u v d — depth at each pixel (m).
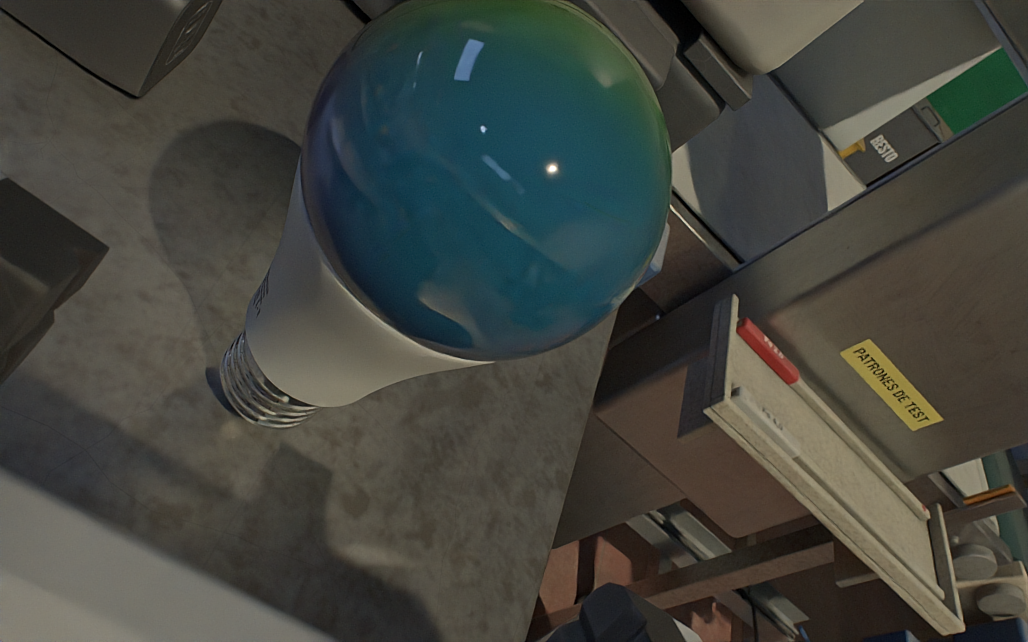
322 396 0.151
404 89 0.097
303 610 0.166
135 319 0.171
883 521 0.682
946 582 0.692
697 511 1.753
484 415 0.232
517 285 0.102
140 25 0.178
